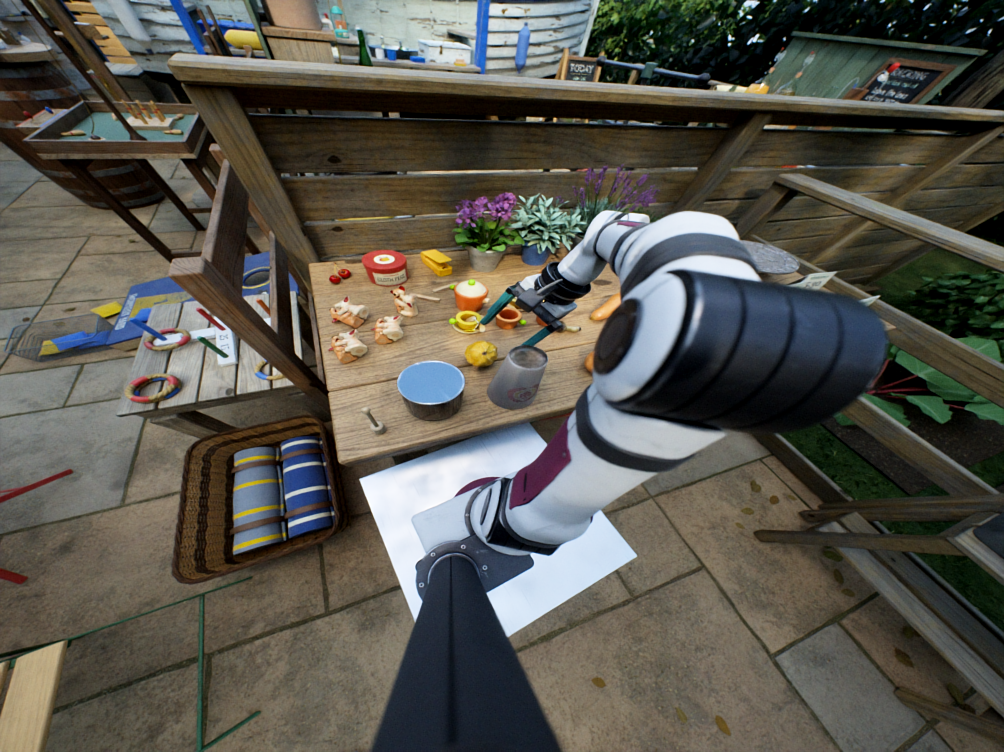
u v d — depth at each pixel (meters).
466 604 0.159
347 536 1.034
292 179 0.687
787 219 1.379
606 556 0.546
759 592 1.028
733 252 0.126
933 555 1.205
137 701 0.766
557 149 0.795
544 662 0.873
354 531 1.045
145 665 0.805
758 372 0.086
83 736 0.724
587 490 0.171
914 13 2.937
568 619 0.940
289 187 0.699
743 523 1.171
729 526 1.159
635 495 1.206
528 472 0.241
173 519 1.025
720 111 0.828
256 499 0.965
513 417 0.532
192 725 0.747
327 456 0.980
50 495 1.041
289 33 1.375
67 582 0.899
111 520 1.008
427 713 0.073
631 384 0.101
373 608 0.918
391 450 0.478
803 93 2.383
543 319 0.424
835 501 1.209
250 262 1.645
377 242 0.892
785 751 0.801
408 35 3.766
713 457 1.344
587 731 0.795
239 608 0.893
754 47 4.025
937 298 1.875
